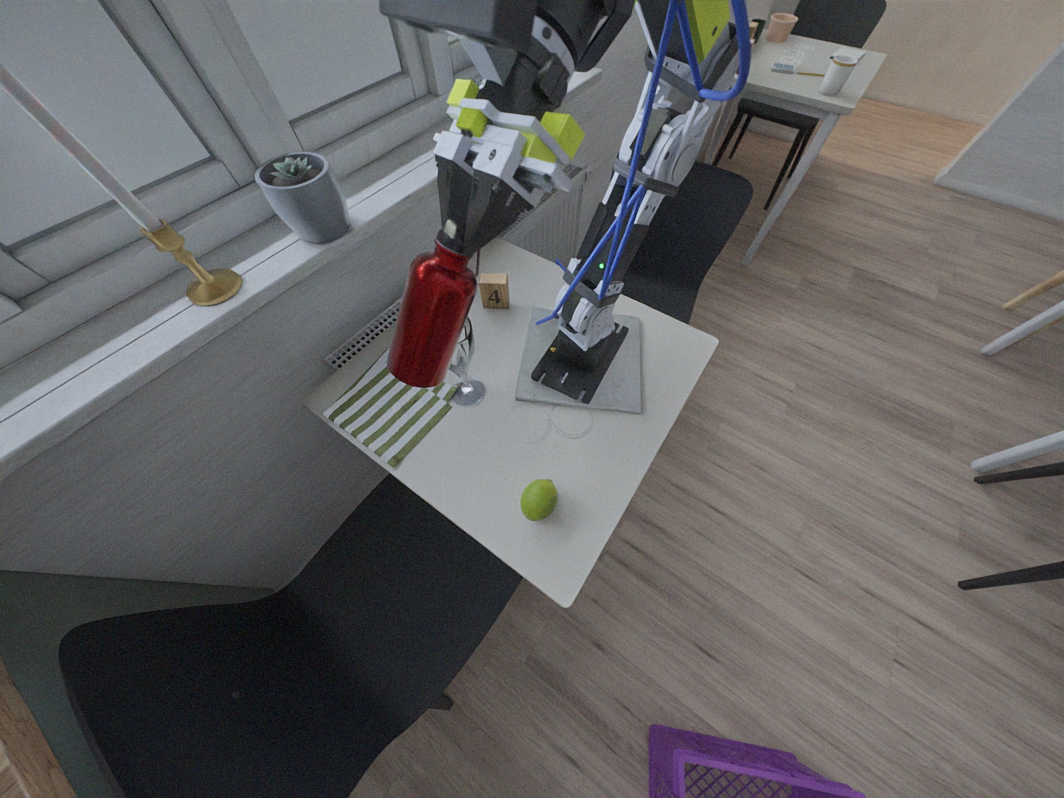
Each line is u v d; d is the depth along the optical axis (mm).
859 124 2836
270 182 603
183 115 563
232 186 642
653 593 1191
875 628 1144
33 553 572
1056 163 2086
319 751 546
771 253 2055
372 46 726
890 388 1598
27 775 364
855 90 1398
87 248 539
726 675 1082
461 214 302
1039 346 1719
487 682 1073
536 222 1112
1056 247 2088
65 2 438
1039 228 2177
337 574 824
